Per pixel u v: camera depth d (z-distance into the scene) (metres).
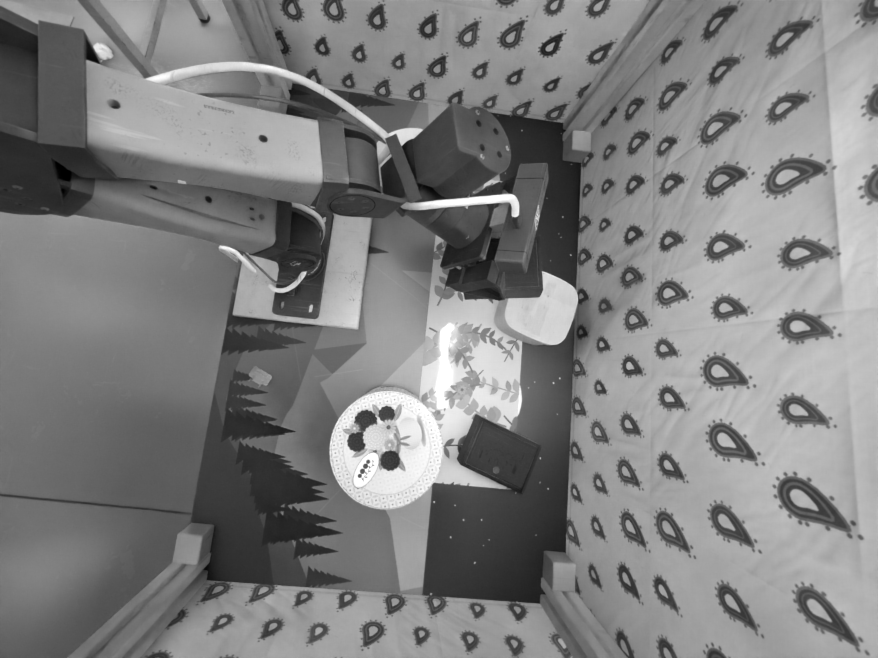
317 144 0.292
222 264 1.399
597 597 0.478
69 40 0.213
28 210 0.271
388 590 0.543
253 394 0.568
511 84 0.598
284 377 0.575
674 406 0.386
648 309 0.443
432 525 0.560
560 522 0.574
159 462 1.285
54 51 0.209
